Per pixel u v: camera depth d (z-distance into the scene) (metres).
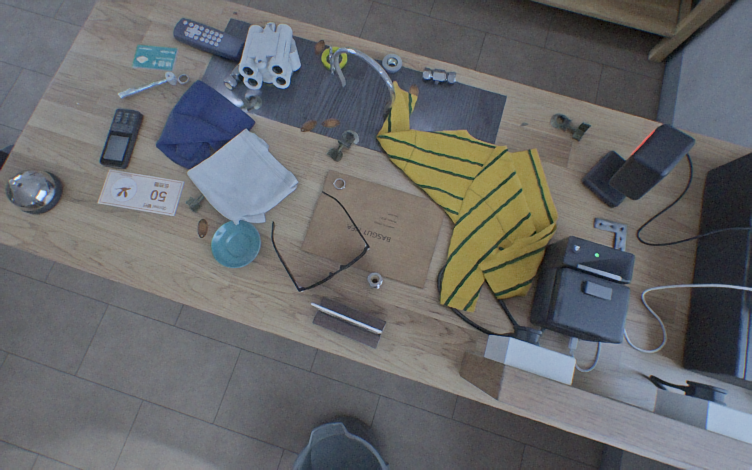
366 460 1.444
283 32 0.718
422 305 0.676
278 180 0.715
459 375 0.647
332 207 0.709
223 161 0.714
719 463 0.442
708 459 0.443
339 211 0.708
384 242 0.696
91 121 0.748
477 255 0.691
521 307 0.677
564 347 0.662
